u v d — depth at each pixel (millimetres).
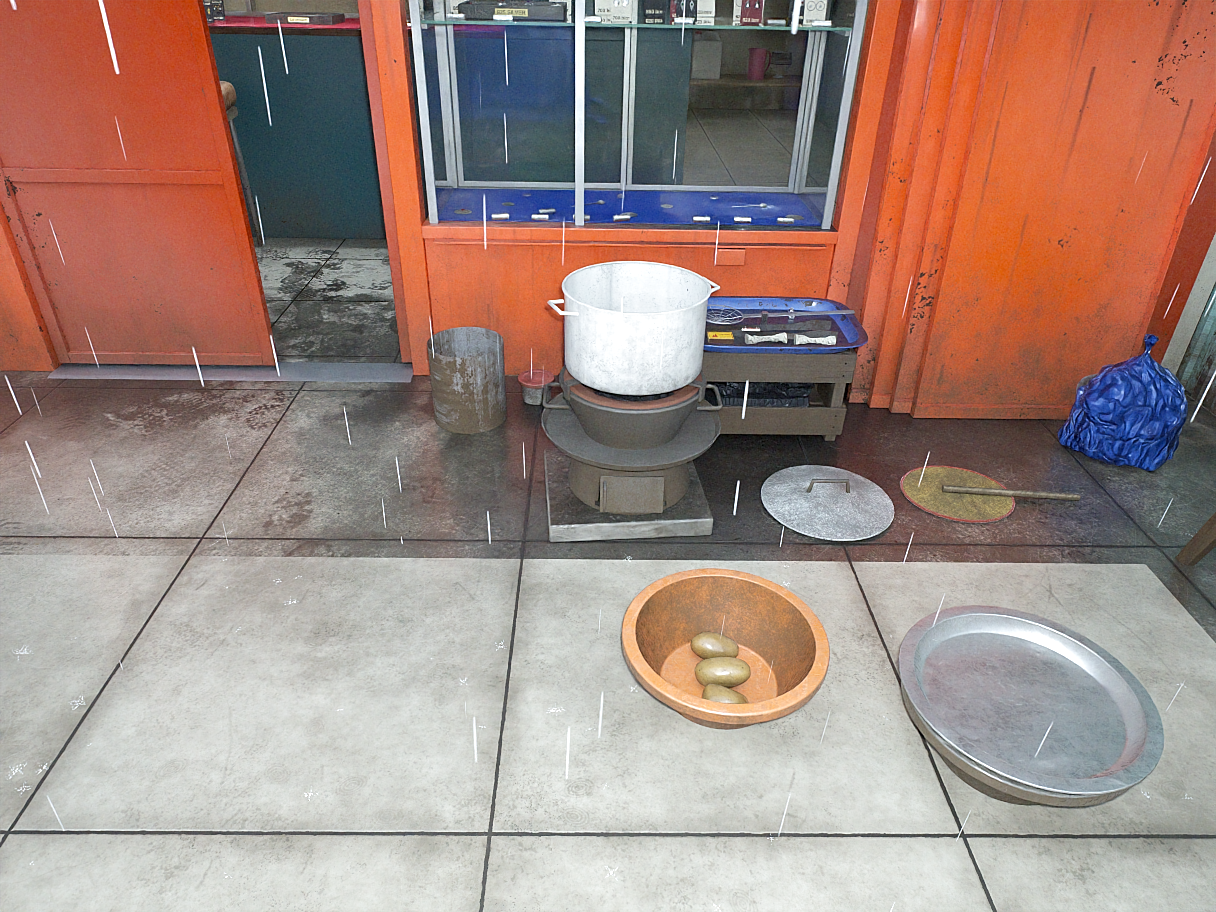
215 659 1278
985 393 1964
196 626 1339
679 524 1543
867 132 1815
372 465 1757
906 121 1748
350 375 2107
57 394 2006
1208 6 1587
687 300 1530
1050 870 1006
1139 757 996
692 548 1533
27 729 1160
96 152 1855
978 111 1652
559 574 1464
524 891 974
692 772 1117
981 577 1475
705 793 1090
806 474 1714
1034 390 1961
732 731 1177
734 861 1010
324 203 3014
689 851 1020
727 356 1751
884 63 1742
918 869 1005
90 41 1730
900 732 1180
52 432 1852
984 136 1695
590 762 1129
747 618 1305
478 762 1126
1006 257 1812
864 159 1845
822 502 1615
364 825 1043
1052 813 1073
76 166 1872
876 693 1241
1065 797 975
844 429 1922
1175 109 1673
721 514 1626
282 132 2883
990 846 1032
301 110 2846
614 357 1379
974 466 1793
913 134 1760
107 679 1240
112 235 1957
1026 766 1009
